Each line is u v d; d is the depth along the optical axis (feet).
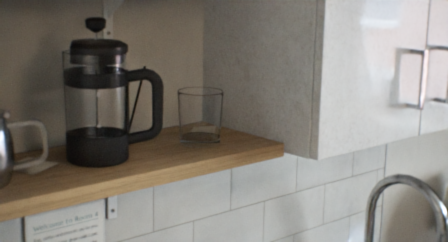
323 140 4.364
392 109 4.758
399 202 6.781
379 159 6.420
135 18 4.561
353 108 4.496
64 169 3.897
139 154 4.207
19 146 4.201
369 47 4.494
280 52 4.456
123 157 4.003
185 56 4.867
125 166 3.974
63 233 4.444
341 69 4.359
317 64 4.268
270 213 5.630
